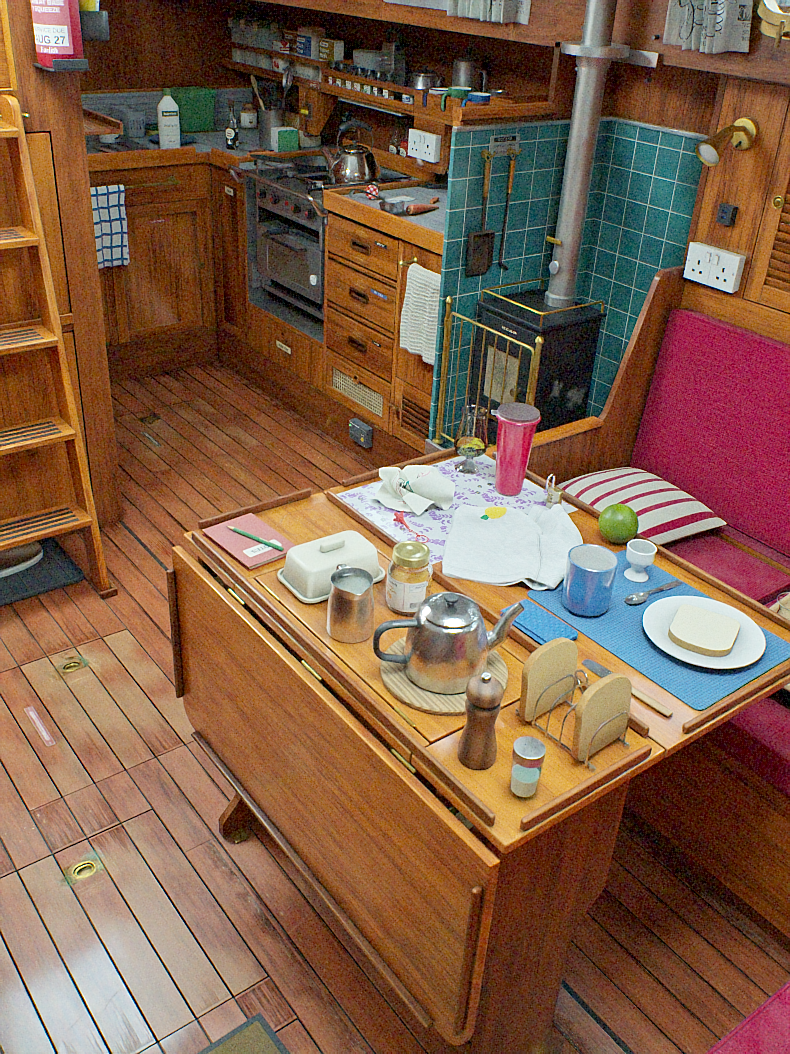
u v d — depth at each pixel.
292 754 1.595
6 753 2.314
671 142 2.537
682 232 2.584
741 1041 1.323
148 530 3.190
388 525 1.842
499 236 2.619
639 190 2.657
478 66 3.393
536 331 2.465
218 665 1.753
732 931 1.991
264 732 1.665
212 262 4.221
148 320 4.164
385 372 3.425
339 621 1.514
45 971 1.841
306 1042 1.749
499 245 2.633
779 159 2.226
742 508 2.439
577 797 1.268
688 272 2.468
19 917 1.938
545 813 1.234
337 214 3.455
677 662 1.527
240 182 3.827
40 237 2.504
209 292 4.273
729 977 1.901
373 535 1.812
